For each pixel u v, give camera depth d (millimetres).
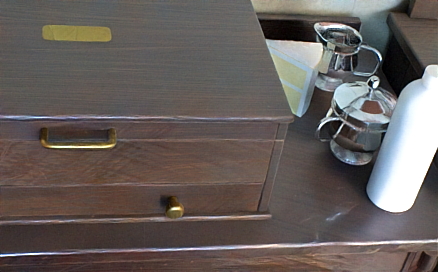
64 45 834
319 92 1113
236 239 858
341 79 1149
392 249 900
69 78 787
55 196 815
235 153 817
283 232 877
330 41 1126
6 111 731
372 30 1262
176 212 828
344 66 1074
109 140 749
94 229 839
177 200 850
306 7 1210
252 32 913
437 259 969
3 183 790
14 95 752
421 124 835
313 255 921
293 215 902
